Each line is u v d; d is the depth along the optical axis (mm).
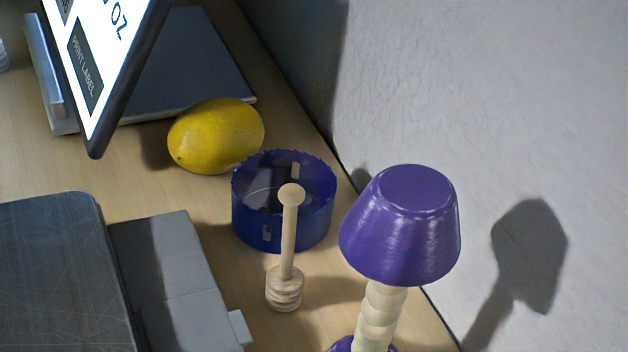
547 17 260
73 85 477
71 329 340
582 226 271
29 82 533
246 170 435
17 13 595
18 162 473
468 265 362
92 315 346
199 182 469
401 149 400
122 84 408
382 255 258
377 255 259
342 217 454
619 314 266
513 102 291
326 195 444
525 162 294
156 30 384
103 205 450
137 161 480
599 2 235
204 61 548
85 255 371
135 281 381
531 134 285
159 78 529
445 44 328
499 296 342
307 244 426
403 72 374
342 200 465
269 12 560
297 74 536
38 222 385
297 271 390
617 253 258
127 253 394
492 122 309
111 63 421
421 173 258
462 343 393
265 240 419
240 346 354
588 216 267
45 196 399
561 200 279
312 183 452
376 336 329
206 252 427
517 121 292
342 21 431
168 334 356
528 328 326
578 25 246
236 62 567
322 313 401
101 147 438
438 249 257
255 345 384
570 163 268
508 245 323
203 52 556
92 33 453
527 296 320
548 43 263
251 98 521
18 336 336
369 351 343
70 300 351
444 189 253
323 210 407
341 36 439
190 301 371
